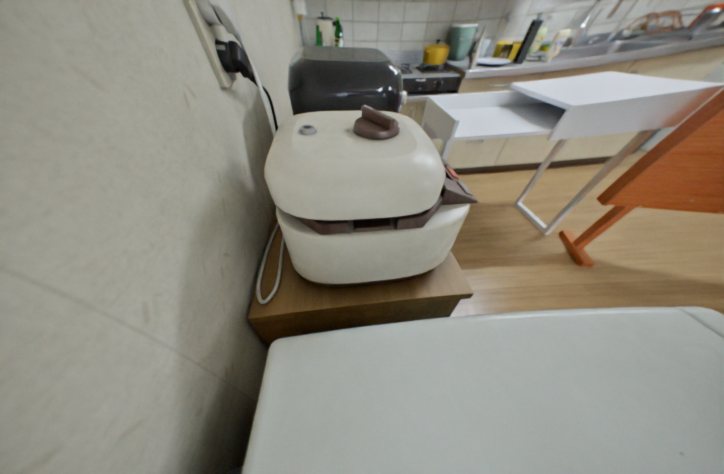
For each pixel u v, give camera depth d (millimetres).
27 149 159
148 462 228
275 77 775
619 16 2109
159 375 232
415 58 2006
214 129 350
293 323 424
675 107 1106
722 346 311
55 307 163
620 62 1807
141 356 214
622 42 2108
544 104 1363
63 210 169
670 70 1914
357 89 466
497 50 1896
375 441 224
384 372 261
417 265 390
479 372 266
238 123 437
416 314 470
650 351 299
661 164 1172
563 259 1549
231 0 491
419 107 1769
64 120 177
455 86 1723
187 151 285
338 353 273
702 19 1842
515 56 1822
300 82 457
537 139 2117
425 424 234
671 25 1996
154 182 234
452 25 1835
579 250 1554
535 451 229
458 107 1321
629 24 2160
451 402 246
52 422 165
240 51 384
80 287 174
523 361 278
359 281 393
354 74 455
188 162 284
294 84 466
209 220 314
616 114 1080
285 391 248
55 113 173
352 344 280
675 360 295
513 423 240
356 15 1799
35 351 156
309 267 365
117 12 231
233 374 361
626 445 240
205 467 304
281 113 806
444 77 1672
